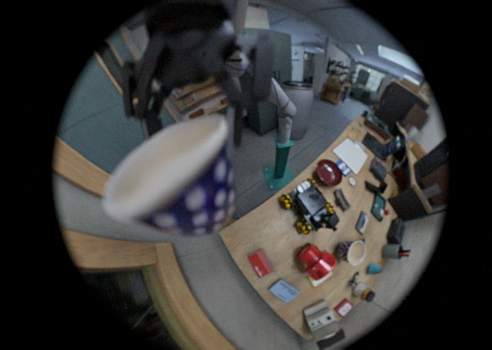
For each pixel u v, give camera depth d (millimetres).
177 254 148
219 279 185
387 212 157
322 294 135
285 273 230
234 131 70
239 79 1064
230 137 69
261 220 360
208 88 977
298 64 2572
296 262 245
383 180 232
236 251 307
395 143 218
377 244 149
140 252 69
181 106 901
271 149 1548
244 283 246
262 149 1581
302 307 123
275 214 362
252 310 130
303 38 1154
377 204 236
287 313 119
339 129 1580
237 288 197
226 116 59
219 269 225
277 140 760
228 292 158
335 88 1798
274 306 151
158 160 68
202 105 1128
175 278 89
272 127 1722
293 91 869
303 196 281
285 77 1000
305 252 209
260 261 262
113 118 84
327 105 2295
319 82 2111
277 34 413
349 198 312
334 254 218
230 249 313
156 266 83
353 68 1773
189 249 195
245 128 2012
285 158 877
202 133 76
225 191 53
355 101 2662
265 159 1461
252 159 1505
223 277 205
